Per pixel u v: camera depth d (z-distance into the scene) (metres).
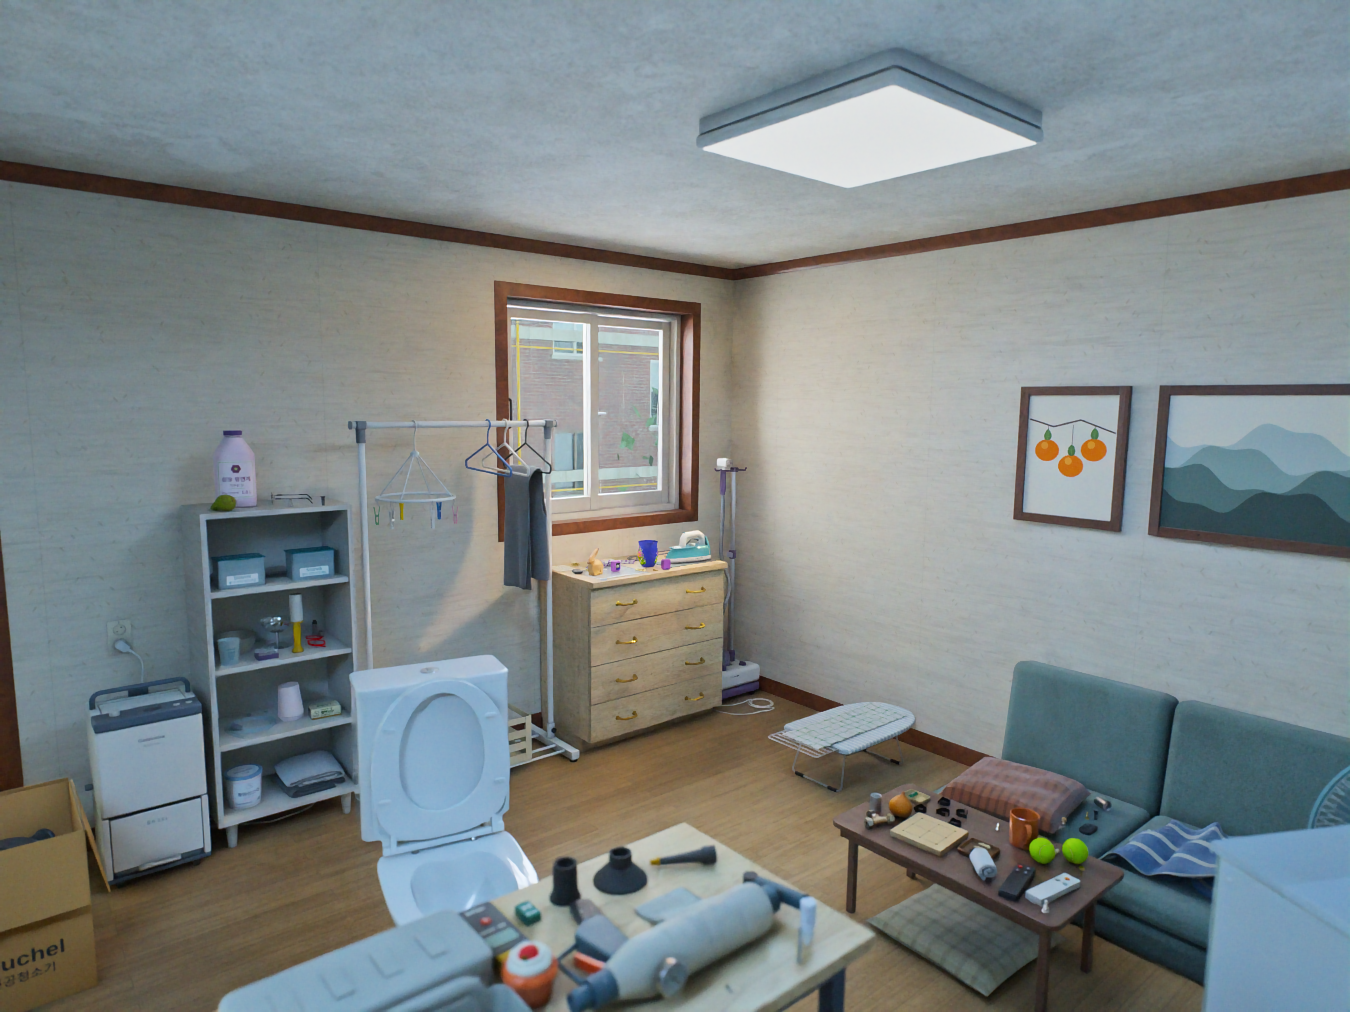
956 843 2.497
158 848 2.794
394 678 2.281
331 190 2.949
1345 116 2.105
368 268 3.401
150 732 2.744
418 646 3.705
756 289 4.541
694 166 2.606
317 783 3.199
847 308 4.091
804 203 3.072
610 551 4.319
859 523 4.131
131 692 2.889
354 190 2.945
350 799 3.280
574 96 2.019
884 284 3.919
